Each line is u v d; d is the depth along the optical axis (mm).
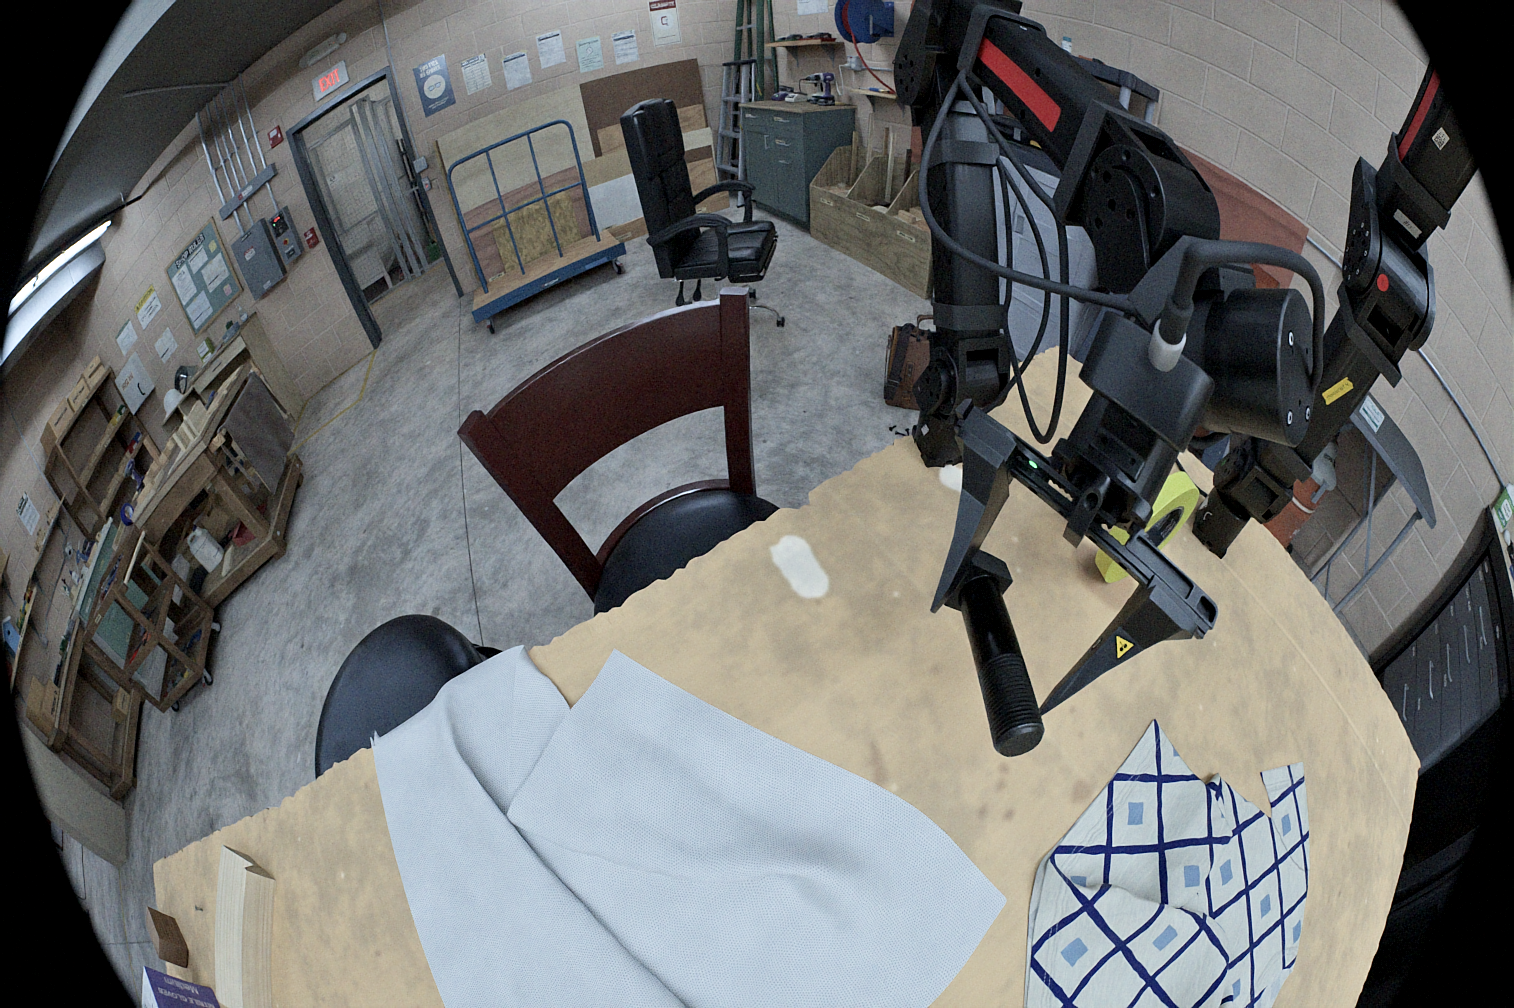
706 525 822
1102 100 161
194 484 1118
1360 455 799
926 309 2496
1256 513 301
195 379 1688
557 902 245
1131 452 165
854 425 1920
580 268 2912
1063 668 337
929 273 2452
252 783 939
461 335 2914
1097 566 369
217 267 1653
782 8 2735
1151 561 171
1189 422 105
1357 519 858
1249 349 110
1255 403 113
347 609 1502
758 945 239
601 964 217
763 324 2475
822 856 257
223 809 809
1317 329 81
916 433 498
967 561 230
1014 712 172
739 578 424
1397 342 88
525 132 2441
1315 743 208
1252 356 109
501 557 1632
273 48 1057
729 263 1964
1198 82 902
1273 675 273
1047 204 208
